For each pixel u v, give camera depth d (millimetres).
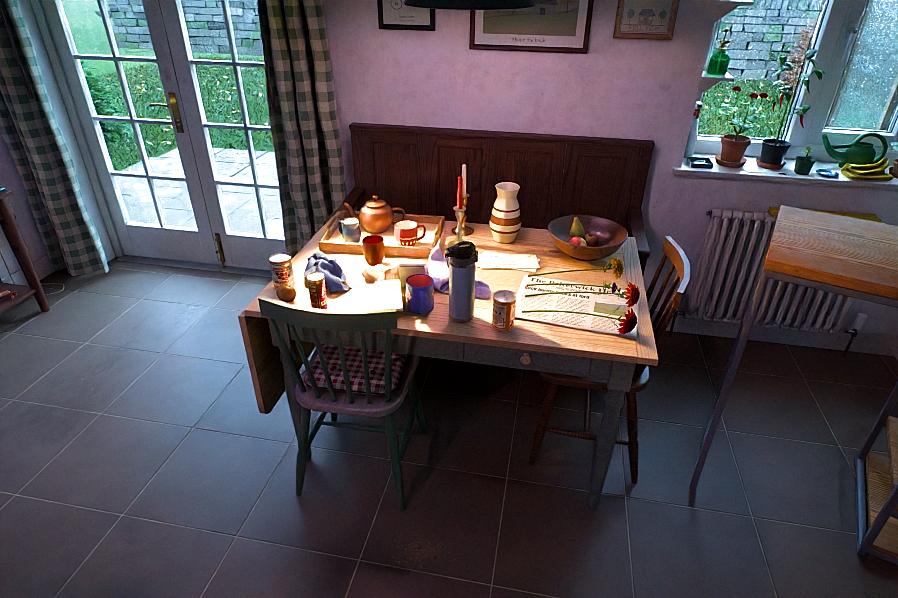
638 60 2459
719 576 1871
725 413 2539
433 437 2398
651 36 2386
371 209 2280
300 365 2349
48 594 1799
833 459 2312
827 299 2724
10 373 2735
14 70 2903
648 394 2644
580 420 2493
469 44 2539
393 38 2608
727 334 3034
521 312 1837
